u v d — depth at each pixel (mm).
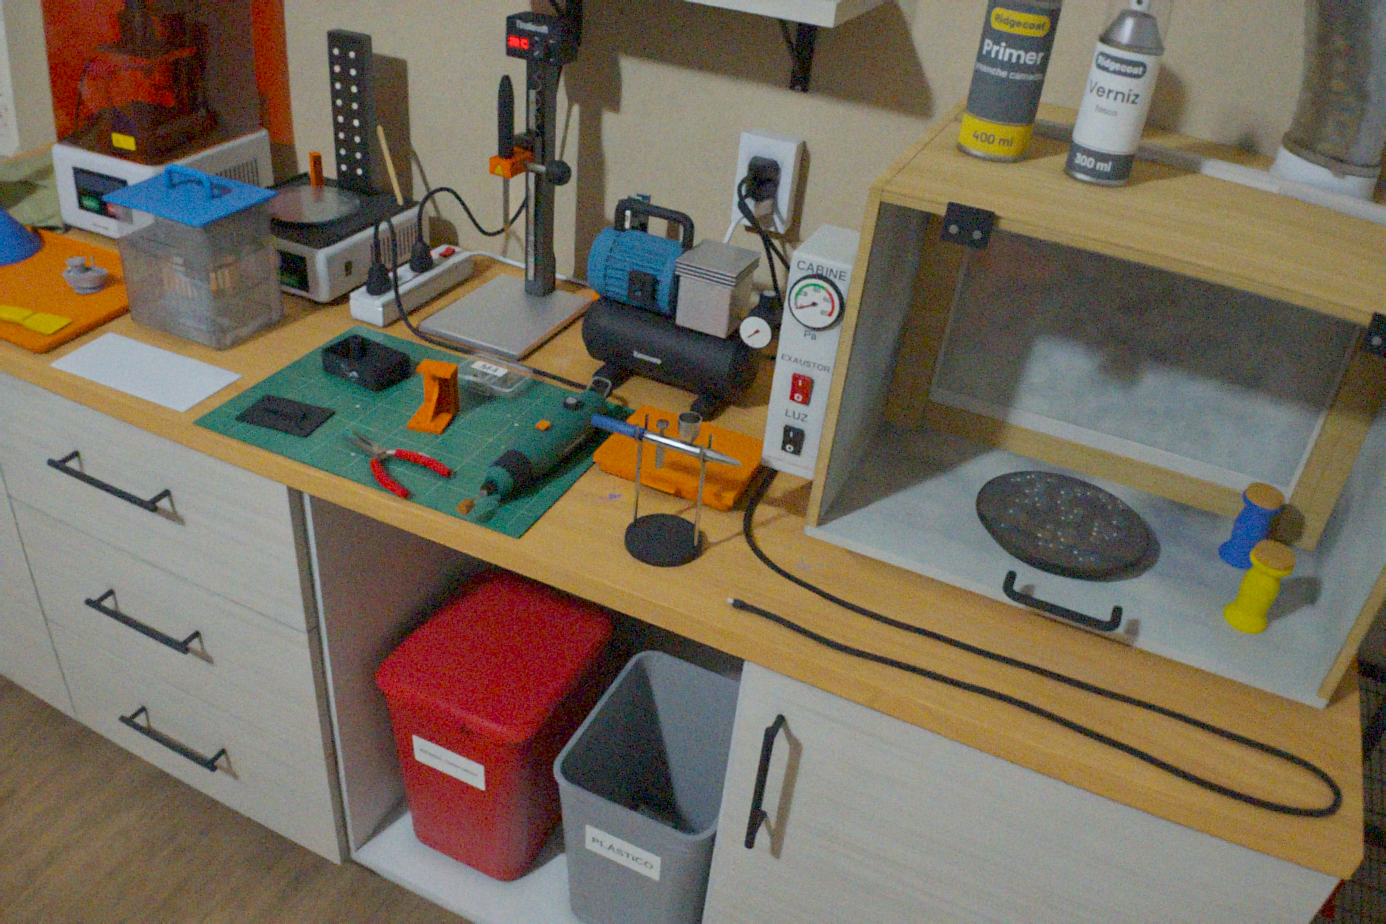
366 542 1363
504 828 1478
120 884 1590
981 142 1017
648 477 1176
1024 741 929
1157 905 967
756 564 1095
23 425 1384
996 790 981
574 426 1201
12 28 1889
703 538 1123
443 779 1474
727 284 1238
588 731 1435
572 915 1529
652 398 1354
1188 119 1183
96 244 1590
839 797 1071
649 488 1190
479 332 1427
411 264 1505
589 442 1251
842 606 1050
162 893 1589
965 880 1053
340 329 1431
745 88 1381
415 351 1393
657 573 1069
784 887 1173
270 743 1490
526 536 1100
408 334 1436
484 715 1366
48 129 1971
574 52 1361
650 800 1685
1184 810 893
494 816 1468
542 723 1389
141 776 1766
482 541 1097
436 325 1432
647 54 1414
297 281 1457
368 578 1392
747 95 1385
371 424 1242
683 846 1314
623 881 1413
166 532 1350
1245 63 1129
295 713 1424
